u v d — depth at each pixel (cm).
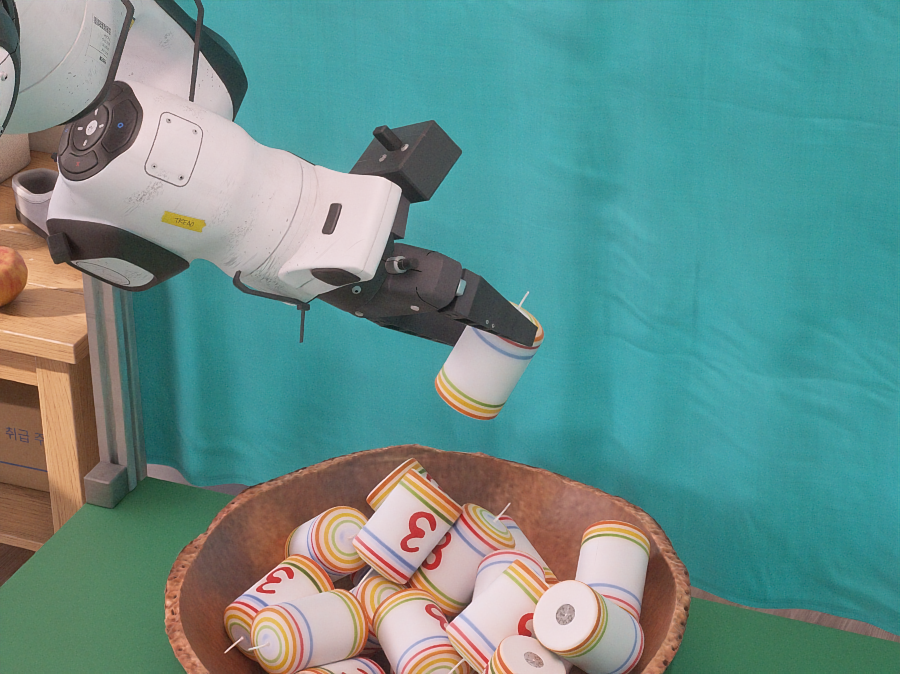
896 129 156.5
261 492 171.2
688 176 164.0
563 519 172.5
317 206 140.4
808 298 164.5
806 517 173.5
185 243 138.7
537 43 163.5
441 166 147.5
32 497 301.9
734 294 166.6
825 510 172.8
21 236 297.3
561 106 164.7
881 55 154.4
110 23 127.4
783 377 167.8
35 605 179.2
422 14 166.2
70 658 172.9
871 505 171.0
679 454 175.3
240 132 139.1
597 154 166.5
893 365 164.8
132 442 192.4
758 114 159.1
